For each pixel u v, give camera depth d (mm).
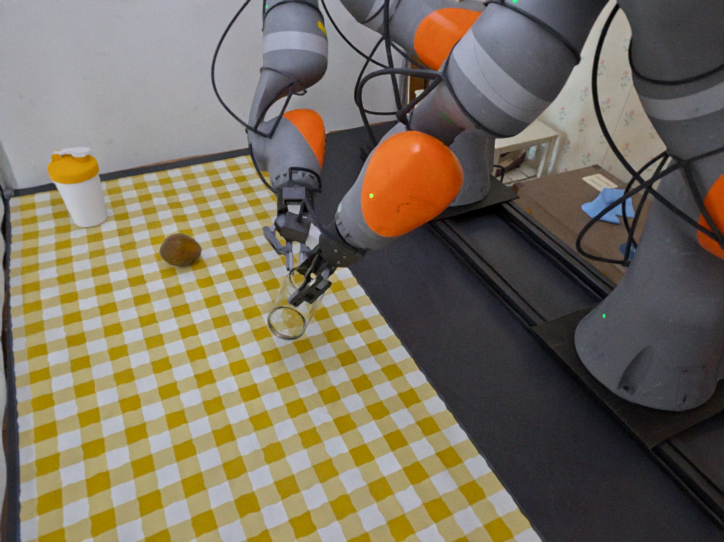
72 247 1258
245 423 920
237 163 1578
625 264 932
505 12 606
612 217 1763
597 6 620
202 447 884
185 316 1105
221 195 1447
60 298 1131
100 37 1311
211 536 779
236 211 1394
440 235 1323
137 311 1110
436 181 710
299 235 846
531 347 1077
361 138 1729
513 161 2394
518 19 596
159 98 1460
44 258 1225
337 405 955
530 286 1217
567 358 998
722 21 534
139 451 875
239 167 1561
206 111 1533
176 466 857
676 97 626
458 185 727
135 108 1447
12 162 1388
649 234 872
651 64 601
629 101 1969
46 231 1300
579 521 817
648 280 866
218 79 1494
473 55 623
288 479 847
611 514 827
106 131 1446
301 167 1014
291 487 838
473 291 1197
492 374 1022
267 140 1087
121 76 1384
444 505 826
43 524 784
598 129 2121
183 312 1113
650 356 892
